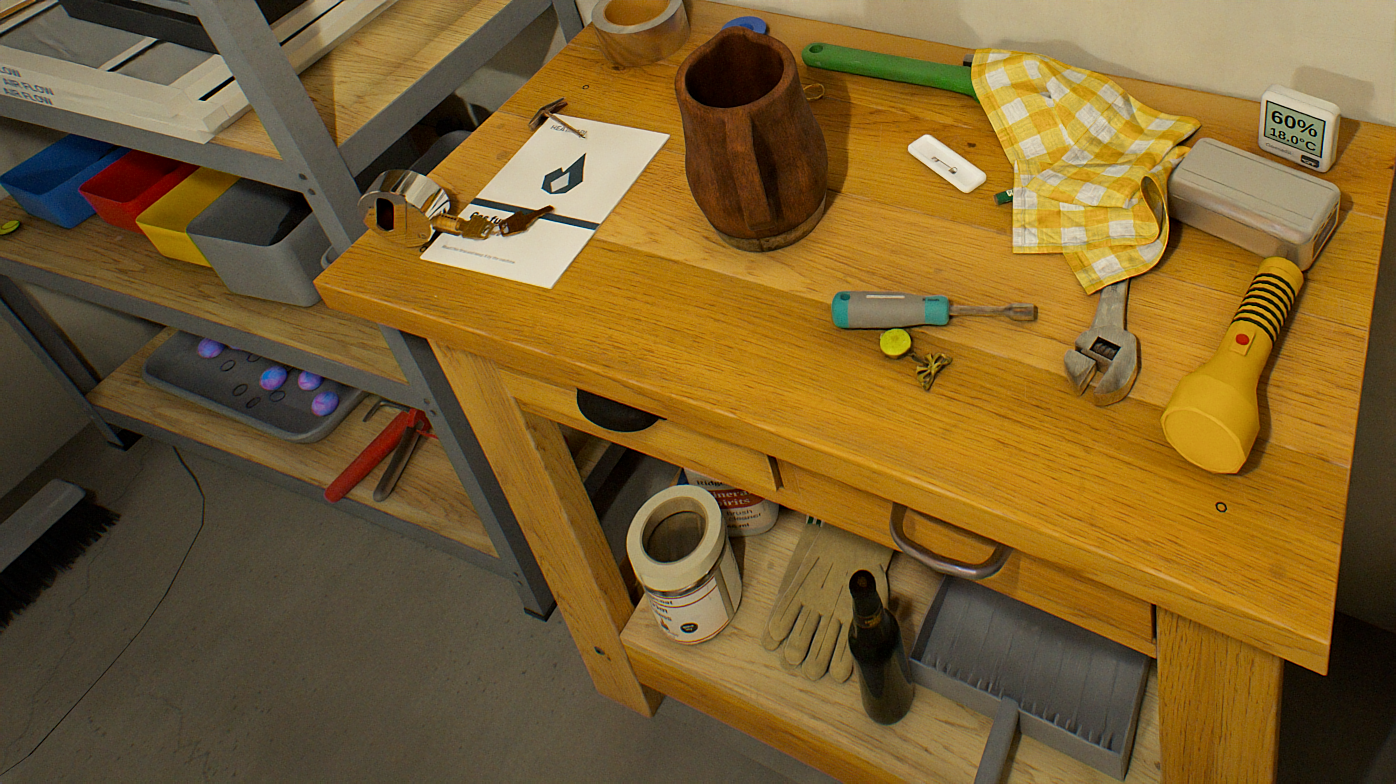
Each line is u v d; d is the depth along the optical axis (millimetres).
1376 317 1293
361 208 1133
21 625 1871
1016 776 1332
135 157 1813
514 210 1171
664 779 1562
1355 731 1520
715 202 1040
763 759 1563
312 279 1586
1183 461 874
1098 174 1097
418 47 1396
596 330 1037
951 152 1153
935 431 915
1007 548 951
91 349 2125
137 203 1720
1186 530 834
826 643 1439
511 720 1645
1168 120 1157
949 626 1455
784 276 1059
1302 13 1108
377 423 1906
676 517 1480
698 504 1460
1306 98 1066
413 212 1117
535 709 1651
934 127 1198
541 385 1181
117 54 1359
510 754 1613
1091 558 836
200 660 1780
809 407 946
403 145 1702
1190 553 821
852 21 1369
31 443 2074
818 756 1433
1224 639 914
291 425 1924
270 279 1576
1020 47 1281
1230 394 848
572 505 1365
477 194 1201
